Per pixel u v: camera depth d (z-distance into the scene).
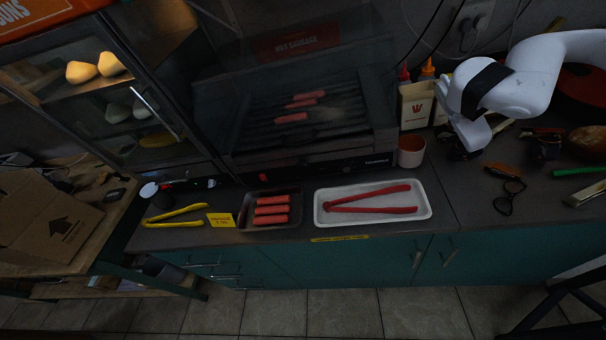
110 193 1.013
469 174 0.613
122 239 1.008
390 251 0.725
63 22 0.400
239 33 0.766
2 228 0.667
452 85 0.423
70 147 1.249
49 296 1.502
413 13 0.710
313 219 0.643
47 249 0.760
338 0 0.689
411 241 0.655
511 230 0.579
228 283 1.163
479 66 0.392
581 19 0.710
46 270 0.825
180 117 0.557
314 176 0.721
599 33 0.324
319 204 0.665
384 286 1.115
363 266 0.862
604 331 0.504
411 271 0.896
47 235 0.764
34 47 0.429
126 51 0.438
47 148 1.261
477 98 0.389
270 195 0.732
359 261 0.815
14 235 0.691
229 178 0.770
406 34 0.758
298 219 0.654
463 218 0.542
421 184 0.606
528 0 0.676
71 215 0.832
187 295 1.261
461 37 0.719
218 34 0.774
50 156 1.316
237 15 0.728
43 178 0.777
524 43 0.375
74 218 0.840
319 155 0.637
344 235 0.589
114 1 0.428
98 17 0.394
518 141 0.642
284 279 1.061
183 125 0.570
